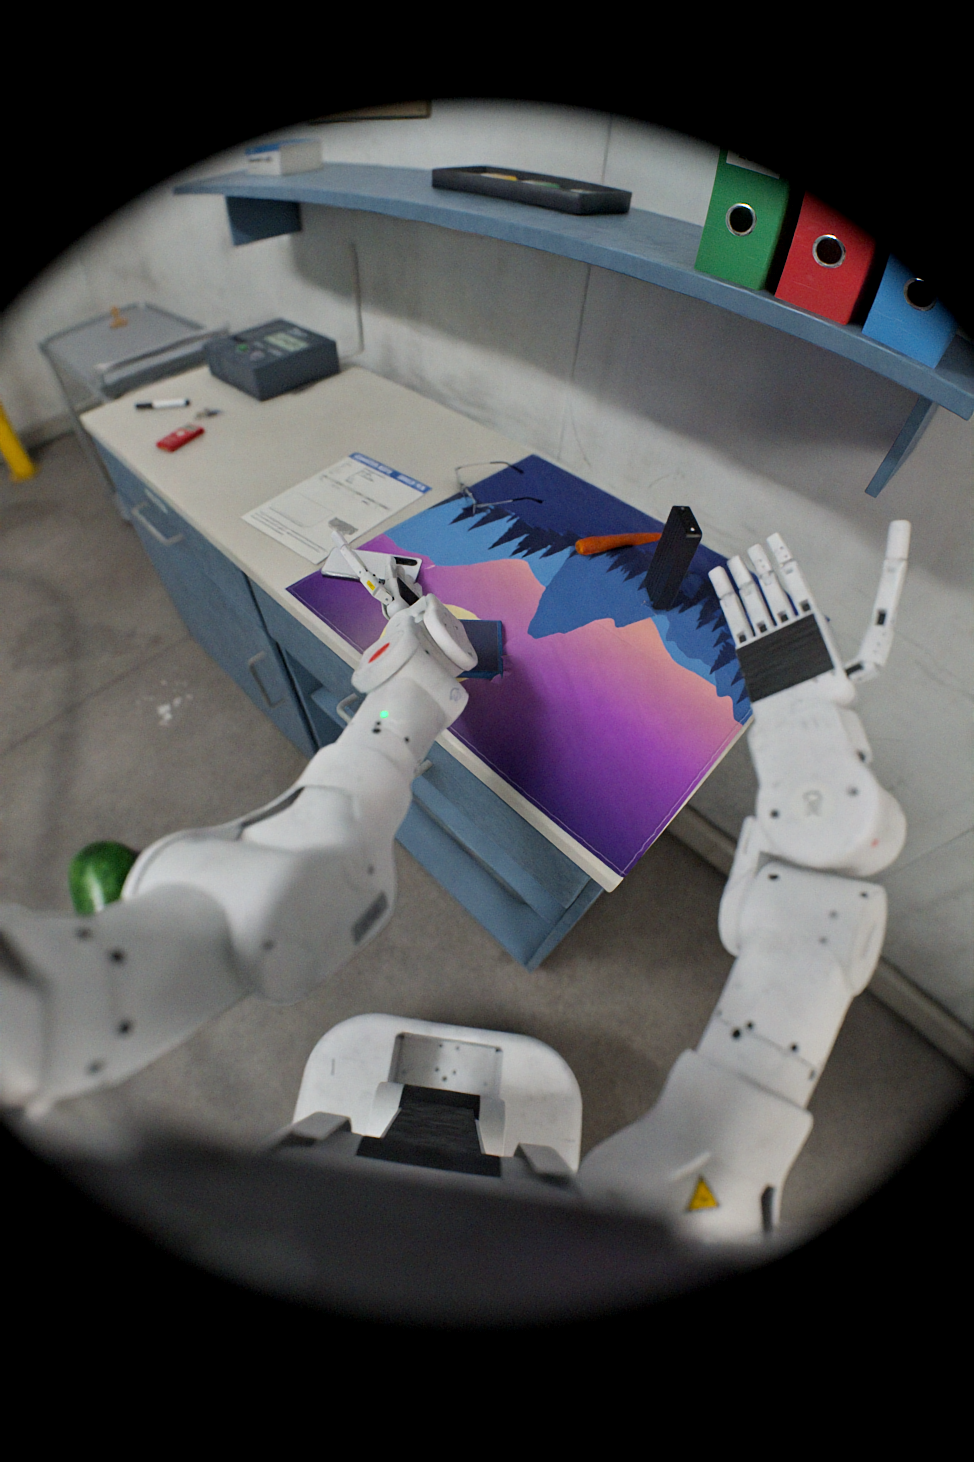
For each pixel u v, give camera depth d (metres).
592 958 1.422
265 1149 0.098
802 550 0.903
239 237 1.144
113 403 1.234
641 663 0.804
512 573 0.905
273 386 1.218
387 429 1.162
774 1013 0.320
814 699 0.412
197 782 1.664
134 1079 1.194
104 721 1.774
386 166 0.944
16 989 0.185
